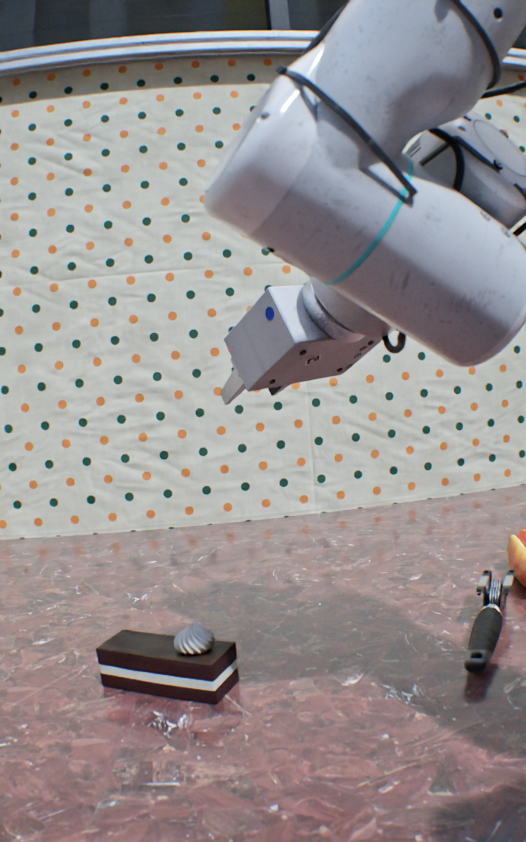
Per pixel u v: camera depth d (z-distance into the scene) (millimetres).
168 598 844
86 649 681
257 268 1237
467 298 399
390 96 351
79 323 1200
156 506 1232
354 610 753
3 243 1175
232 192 370
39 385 1195
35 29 1462
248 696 560
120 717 527
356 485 1278
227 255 1229
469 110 384
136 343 1215
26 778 422
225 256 1229
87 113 1183
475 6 333
